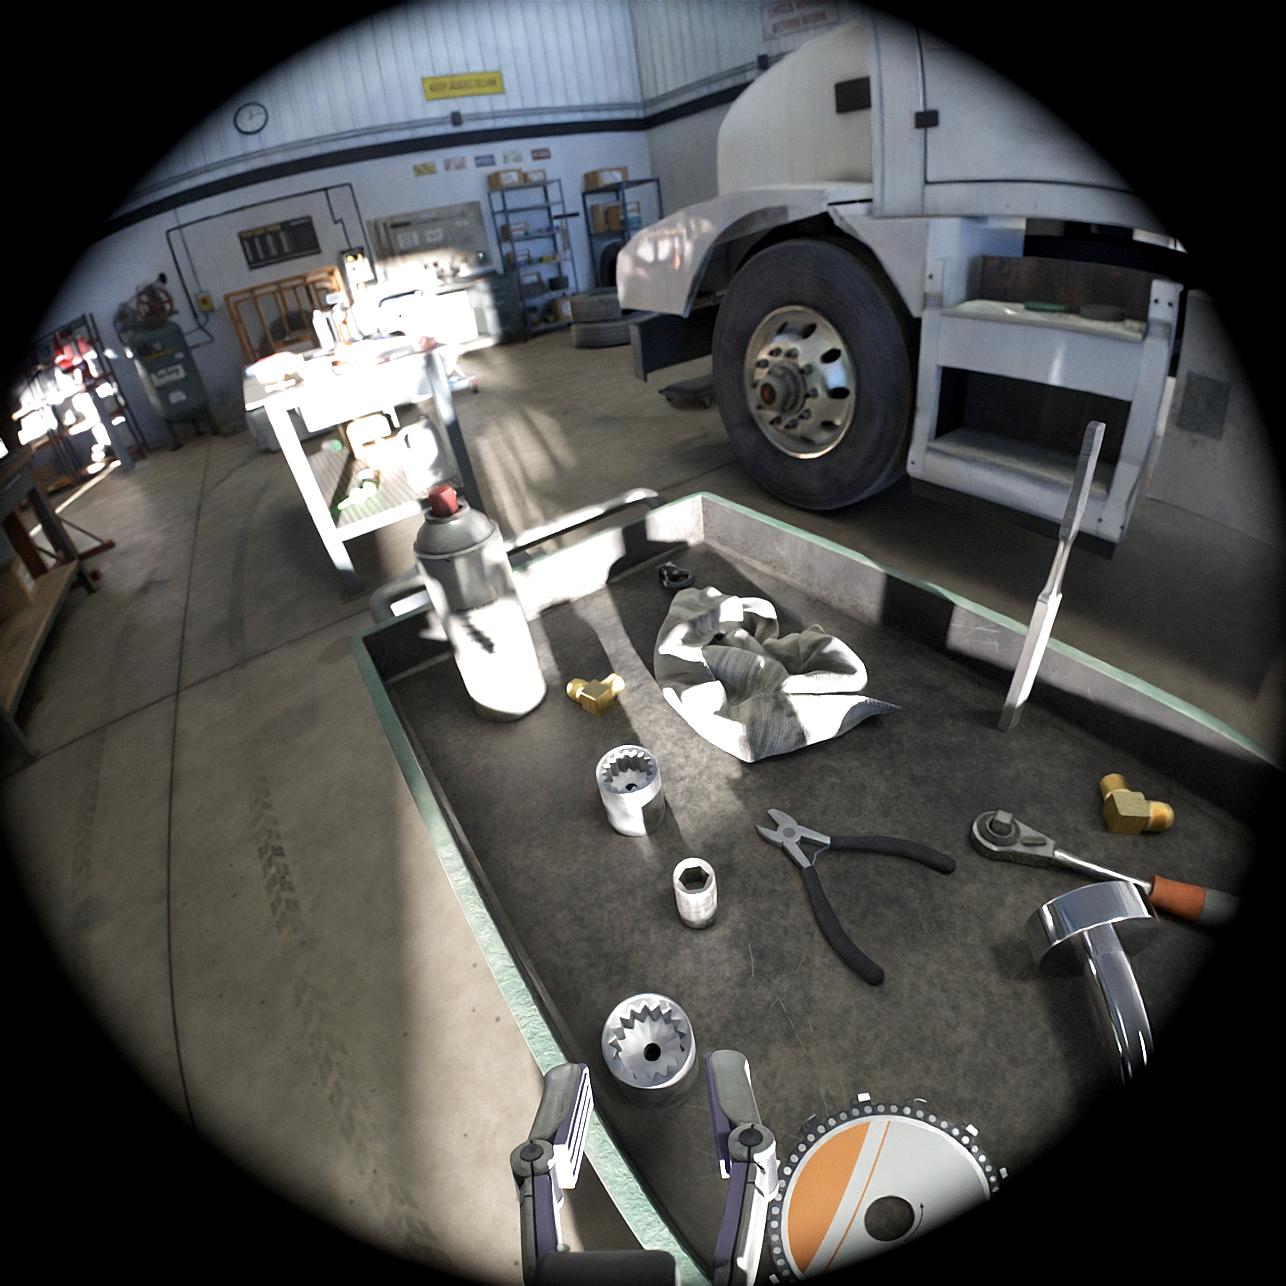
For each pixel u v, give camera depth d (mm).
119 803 1597
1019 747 399
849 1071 259
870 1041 268
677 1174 234
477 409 4922
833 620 550
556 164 7525
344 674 1990
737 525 652
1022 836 331
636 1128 252
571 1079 164
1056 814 351
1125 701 360
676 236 2315
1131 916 233
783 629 549
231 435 5998
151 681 2138
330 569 2711
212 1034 1022
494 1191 791
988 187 1440
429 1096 919
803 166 2299
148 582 2980
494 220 7431
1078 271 1350
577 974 319
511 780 444
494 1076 940
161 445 6465
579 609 627
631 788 397
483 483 3363
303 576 2695
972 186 1475
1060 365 1353
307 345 6311
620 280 2766
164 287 5521
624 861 374
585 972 319
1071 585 1827
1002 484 1626
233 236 5947
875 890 333
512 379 5780
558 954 330
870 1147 227
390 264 7016
